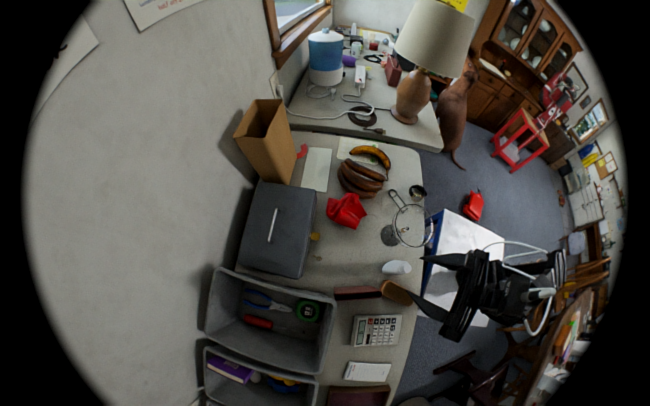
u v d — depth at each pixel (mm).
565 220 1098
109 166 109
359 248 494
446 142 1375
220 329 311
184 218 282
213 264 390
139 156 160
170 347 181
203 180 332
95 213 90
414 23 297
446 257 213
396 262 406
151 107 158
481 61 991
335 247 496
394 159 610
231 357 252
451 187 1370
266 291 443
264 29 371
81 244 62
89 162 75
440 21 237
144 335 130
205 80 254
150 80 136
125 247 140
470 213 1182
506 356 557
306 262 480
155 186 202
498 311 105
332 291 448
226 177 423
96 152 84
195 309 296
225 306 354
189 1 109
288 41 511
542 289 62
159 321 178
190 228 302
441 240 603
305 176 579
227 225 455
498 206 1282
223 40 247
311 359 294
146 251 183
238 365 252
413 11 277
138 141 152
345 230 515
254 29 328
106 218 109
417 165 601
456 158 1498
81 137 56
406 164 602
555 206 1223
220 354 248
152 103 157
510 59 862
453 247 588
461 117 1150
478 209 1168
